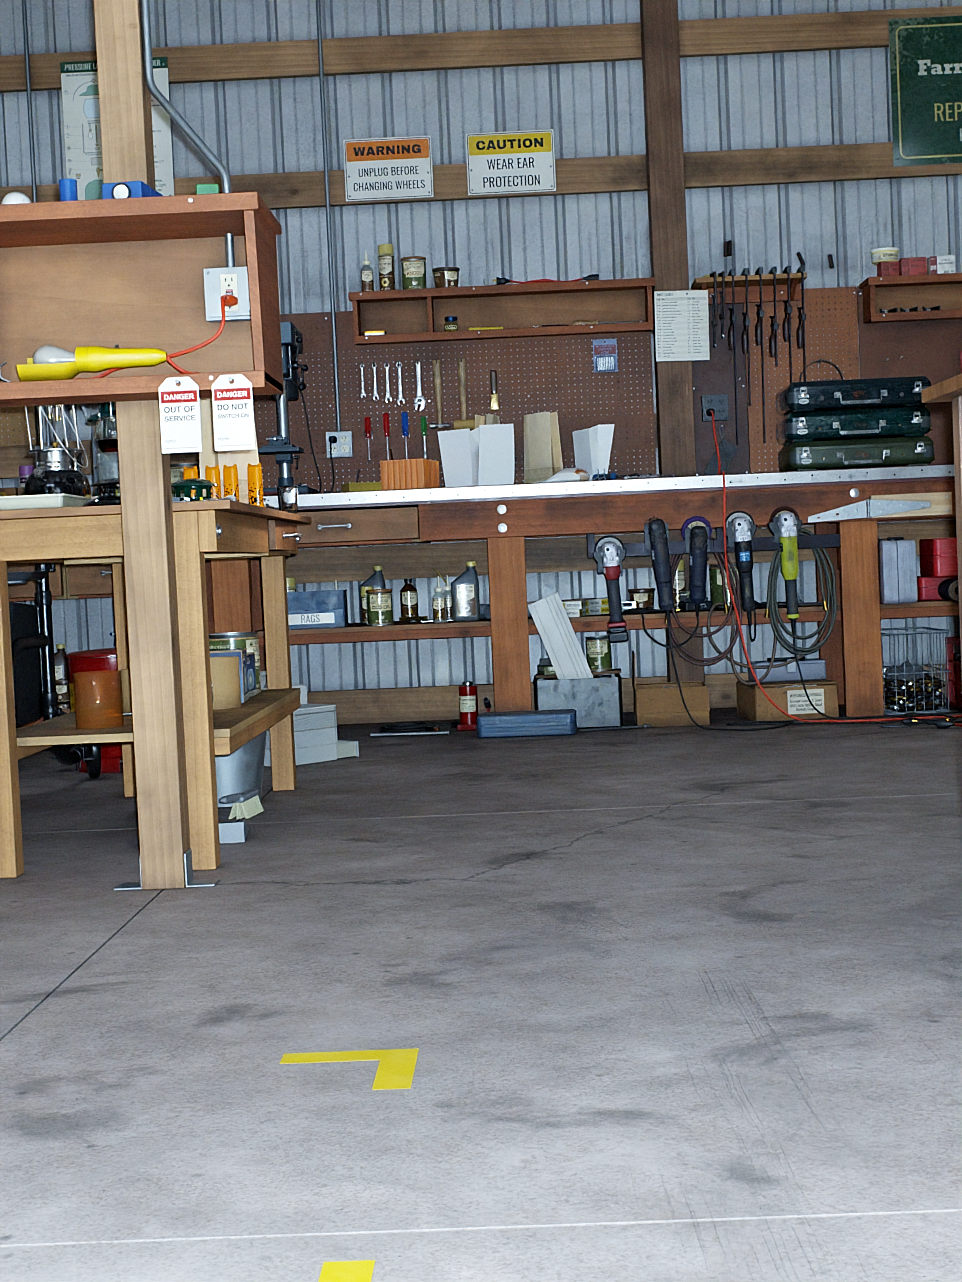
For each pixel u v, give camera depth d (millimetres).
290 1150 1979
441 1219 1749
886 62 7274
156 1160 1965
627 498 6693
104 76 3603
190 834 3890
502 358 7290
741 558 6587
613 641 6606
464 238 7331
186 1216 1789
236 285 3550
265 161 7333
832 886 3375
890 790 4658
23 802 5242
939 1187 1775
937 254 7295
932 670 6702
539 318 7267
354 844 4156
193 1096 2201
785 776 5043
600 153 7305
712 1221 1712
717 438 7287
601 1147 1941
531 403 7296
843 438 6772
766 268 7315
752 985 2635
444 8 7294
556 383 7290
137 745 3662
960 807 4304
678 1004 2543
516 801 4774
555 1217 1741
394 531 6697
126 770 5254
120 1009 2663
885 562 6612
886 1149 1893
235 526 4131
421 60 7265
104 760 5940
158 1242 1723
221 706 4534
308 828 4448
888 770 5072
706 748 5858
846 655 6704
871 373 7263
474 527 6710
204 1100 2182
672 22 7100
